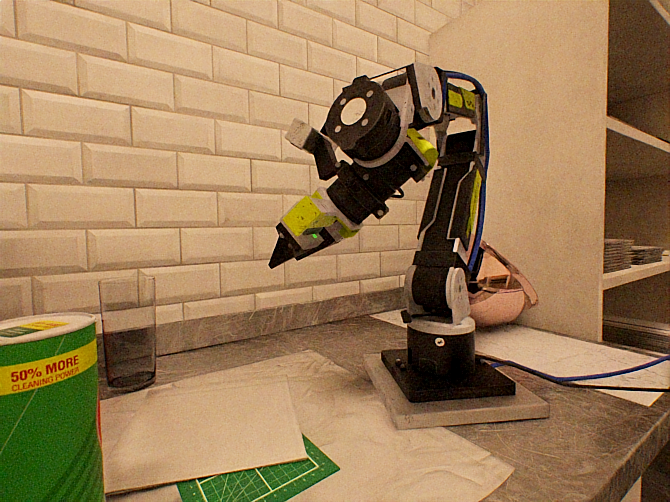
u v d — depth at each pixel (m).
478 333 0.724
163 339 0.629
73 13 0.556
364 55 0.893
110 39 0.585
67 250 0.562
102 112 0.582
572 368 0.539
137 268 0.619
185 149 0.657
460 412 0.390
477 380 0.434
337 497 0.290
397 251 0.982
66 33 0.552
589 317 0.702
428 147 0.344
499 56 0.839
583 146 0.698
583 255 0.706
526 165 0.796
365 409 0.430
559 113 0.733
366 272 0.920
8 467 0.180
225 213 0.704
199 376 0.537
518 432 0.377
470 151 0.531
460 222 0.466
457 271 0.434
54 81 0.546
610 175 1.360
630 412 0.412
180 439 0.367
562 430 0.379
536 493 0.291
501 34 0.832
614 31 0.926
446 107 0.401
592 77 0.680
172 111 0.643
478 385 0.421
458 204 0.484
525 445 0.354
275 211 0.766
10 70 0.517
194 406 0.436
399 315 0.885
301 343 0.685
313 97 0.812
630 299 1.474
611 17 0.863
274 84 0.755
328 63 0.832
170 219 0.647
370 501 0.285
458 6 1.101
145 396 0.466
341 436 0.375
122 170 0.601
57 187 0.552
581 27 0.692
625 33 0.937
